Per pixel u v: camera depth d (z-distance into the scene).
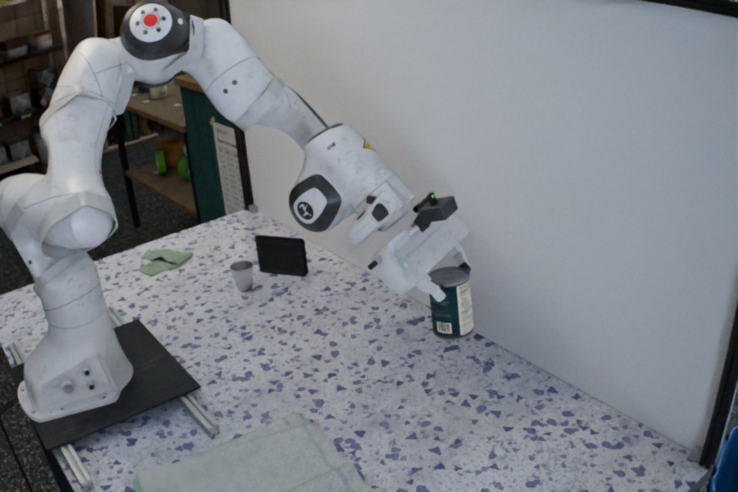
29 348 1.418
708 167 0.872
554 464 1.045
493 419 1.153
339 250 1.695
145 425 1.187
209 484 1.031
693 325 0.967
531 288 1.221
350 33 1.394
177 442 1.146
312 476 1.050
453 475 1.045
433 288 1.133
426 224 1.147
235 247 1.787
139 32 1.088
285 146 1.743
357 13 1.355
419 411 1.187
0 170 4.655
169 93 3.386
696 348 0.973
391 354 1.340
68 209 1.038
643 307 1.035
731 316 0.908
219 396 1.254
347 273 1.630
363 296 1.536
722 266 0.899
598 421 1.121
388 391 1.241
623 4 0.892
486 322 1.348
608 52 0.941
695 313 0.958
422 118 1.307
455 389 1.232
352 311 1.485
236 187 2.626
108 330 1.219
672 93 0.880
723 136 0.838
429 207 1.111
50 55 5.016
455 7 1.146
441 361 1.309
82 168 1.086
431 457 1.085
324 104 1.549
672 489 0.962
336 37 1.435
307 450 1.095
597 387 1.162
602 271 1.081
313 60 1.528
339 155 1.139
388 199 1.131
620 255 1.042
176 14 1.115
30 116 4.655
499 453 1.079
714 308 0.928
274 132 1.765
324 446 1.104
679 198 0.925
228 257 1.741
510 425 1.136
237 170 2.577
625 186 0.995
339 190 1.162
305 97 1.601
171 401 1.246
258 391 1.262
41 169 4.860
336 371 1.303
